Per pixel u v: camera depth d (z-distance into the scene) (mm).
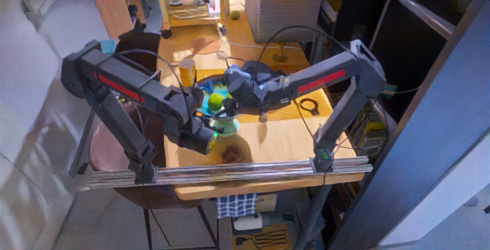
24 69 1750
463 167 1174
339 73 659
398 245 1865
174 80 1299
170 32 1523
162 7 1424
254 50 1503
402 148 1012
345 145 1061
